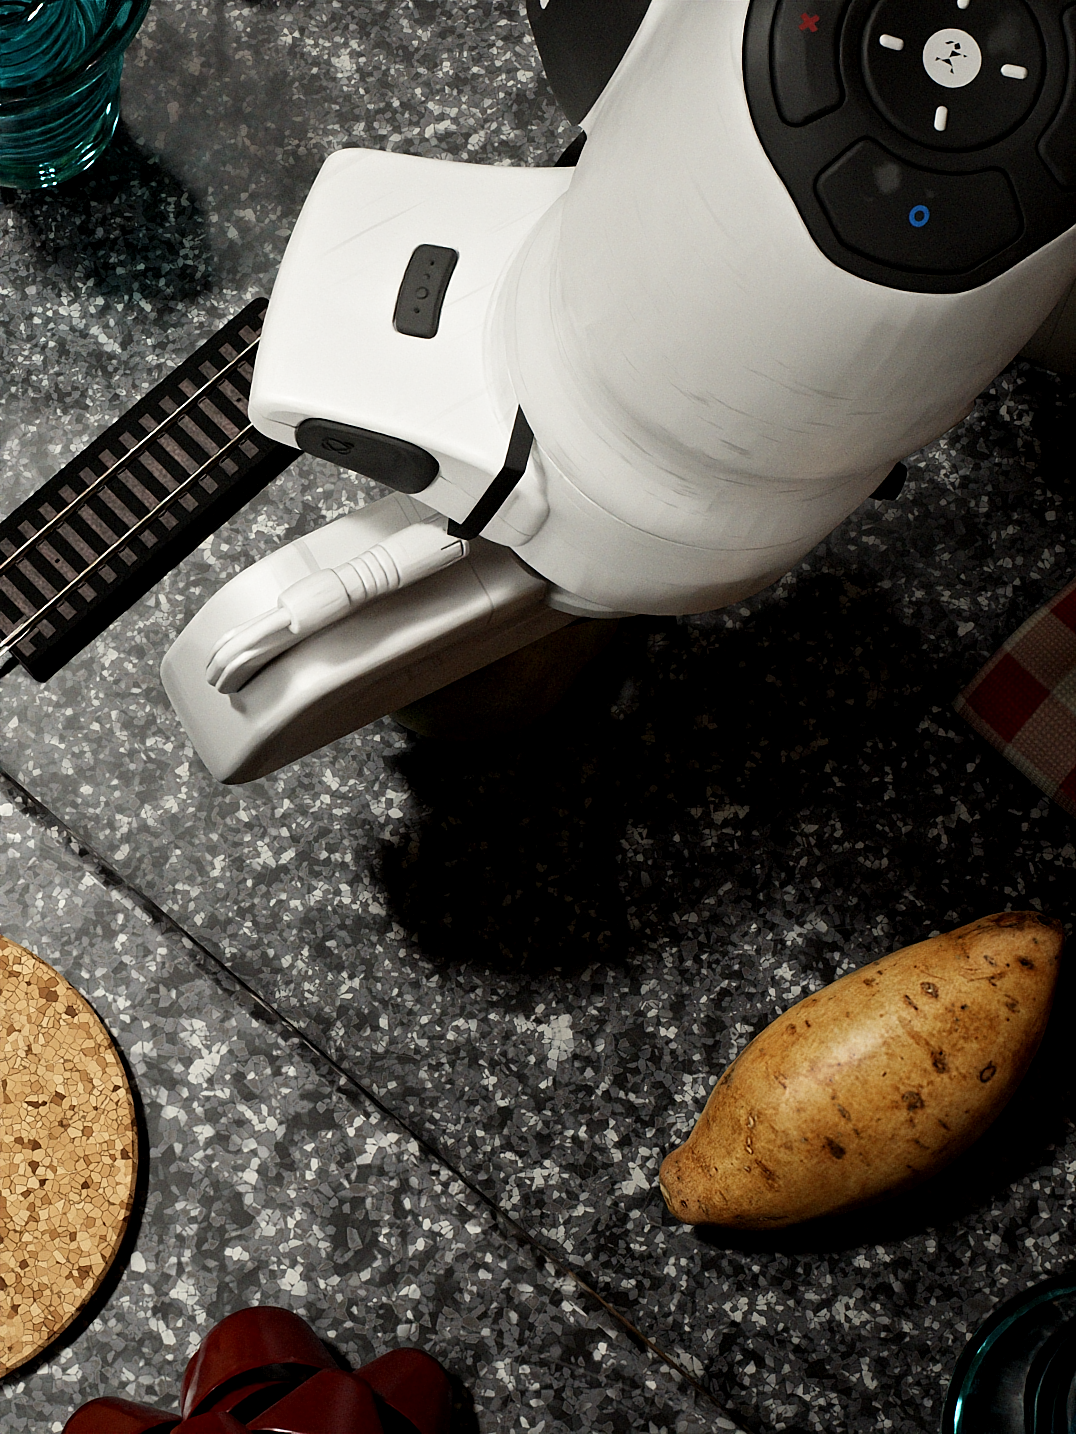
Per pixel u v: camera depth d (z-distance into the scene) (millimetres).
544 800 869
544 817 868
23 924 675
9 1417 646
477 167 688
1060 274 551
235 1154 655
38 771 892
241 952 869
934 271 542
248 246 928
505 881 864
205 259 929
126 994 667
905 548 875
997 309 549
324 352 679
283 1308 629
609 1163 839
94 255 934
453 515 693
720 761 865
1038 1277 816
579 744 872
